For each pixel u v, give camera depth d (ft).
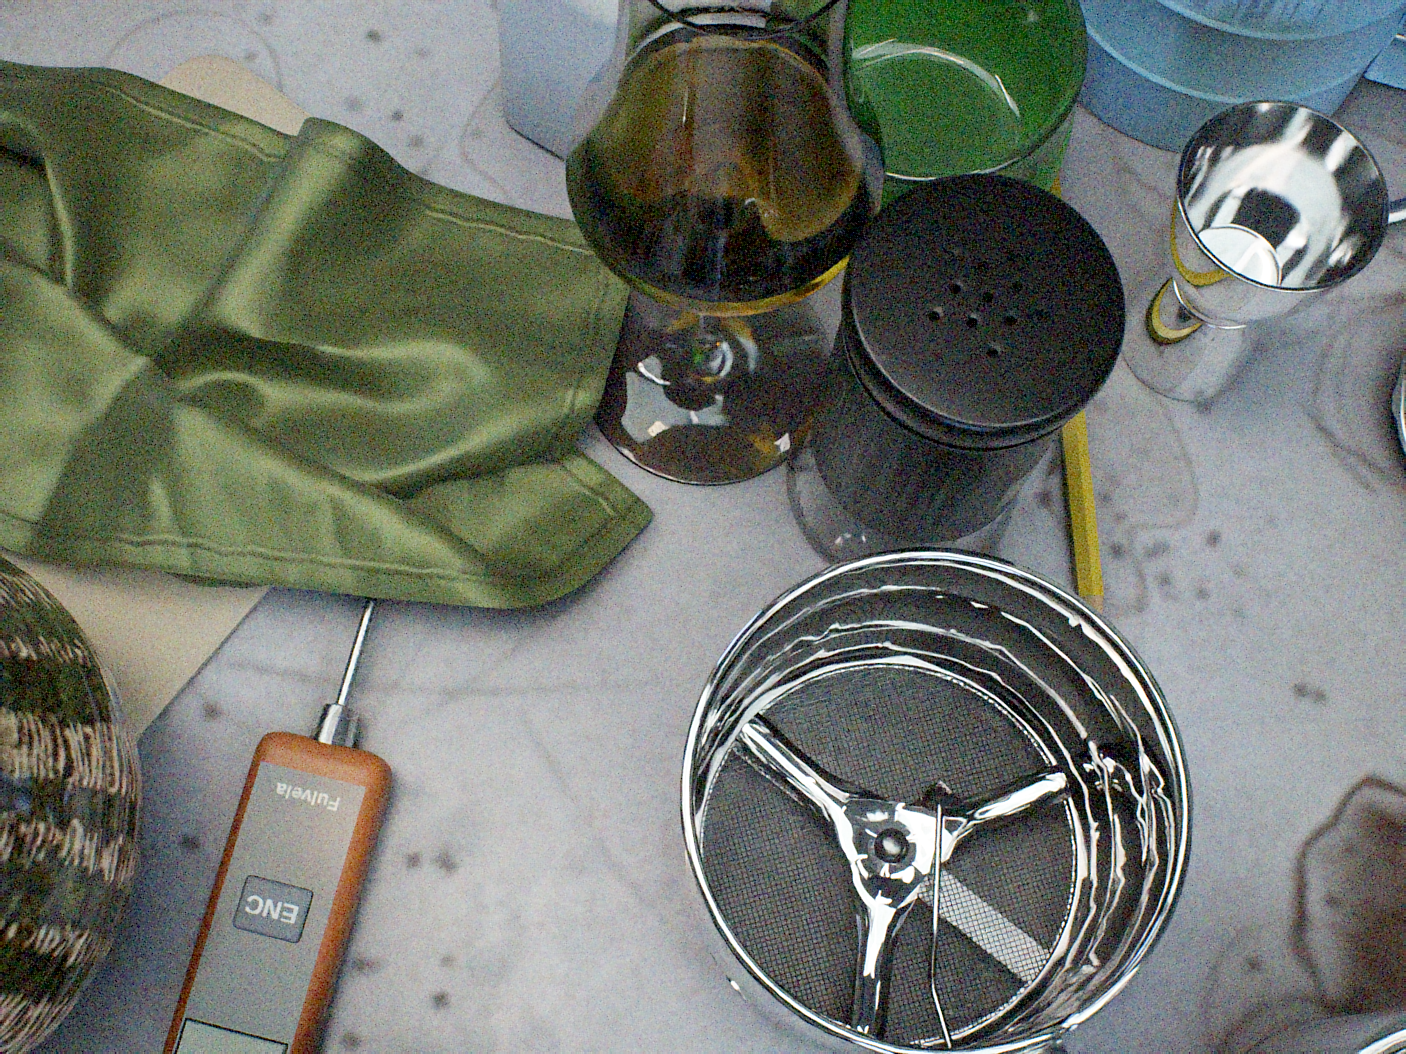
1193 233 1.362
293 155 1.588
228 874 1.417
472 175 1.680
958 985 1.456
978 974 1.419
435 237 1.645
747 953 1.160
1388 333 1.646
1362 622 1.559
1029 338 1.206
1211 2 1.484
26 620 1.261
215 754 1.504
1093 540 1.557
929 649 1.475
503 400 1.527
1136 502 1.590
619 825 1.492
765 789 1.462
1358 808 1.507
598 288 1.637
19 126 1.605
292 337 1.553
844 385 1.295
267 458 1.479
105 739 1.282
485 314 1.606
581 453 1.590
